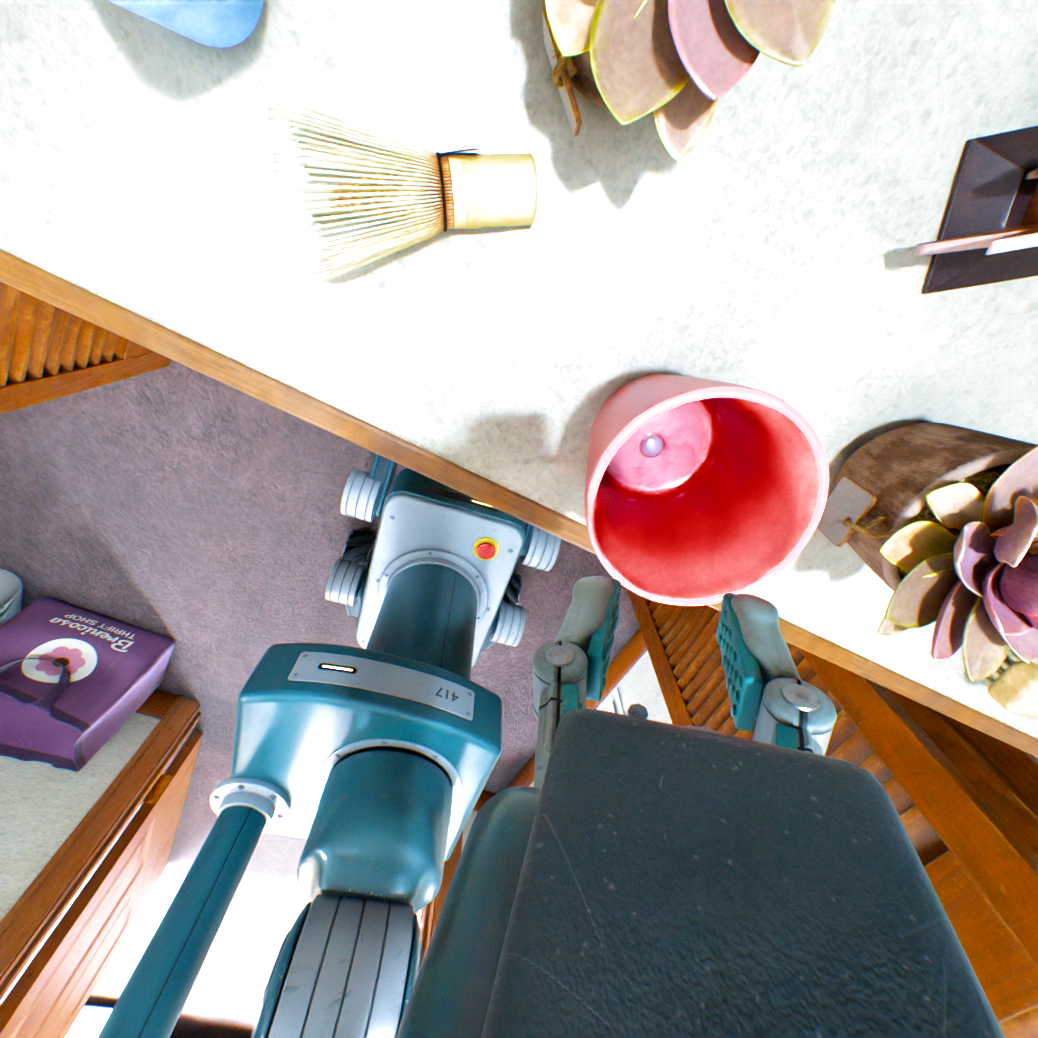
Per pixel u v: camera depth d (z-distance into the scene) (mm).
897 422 290
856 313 261
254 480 1290
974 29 210
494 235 242
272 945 2538
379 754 510
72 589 1454
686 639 1004
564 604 1495
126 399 1184
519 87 215
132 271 249
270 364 271
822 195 236
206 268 248
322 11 204
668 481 299
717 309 259
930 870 496
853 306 259
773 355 271
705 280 253
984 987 440
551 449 297
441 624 717
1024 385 281
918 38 211
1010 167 221
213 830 518
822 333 266
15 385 766
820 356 271
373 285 253
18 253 246
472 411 285
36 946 1173
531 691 1676
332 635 1549
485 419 288
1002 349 271
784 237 244
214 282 251
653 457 290
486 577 879
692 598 233
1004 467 232
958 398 284
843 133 225
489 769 543
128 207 236
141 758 1485
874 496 256
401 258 247
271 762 533
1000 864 451
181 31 187
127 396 1181
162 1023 404
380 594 887
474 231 241
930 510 241
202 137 224
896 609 237
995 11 208
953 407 286
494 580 882
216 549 1392
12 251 245
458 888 57
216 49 210
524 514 318
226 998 2808
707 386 185
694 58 133
